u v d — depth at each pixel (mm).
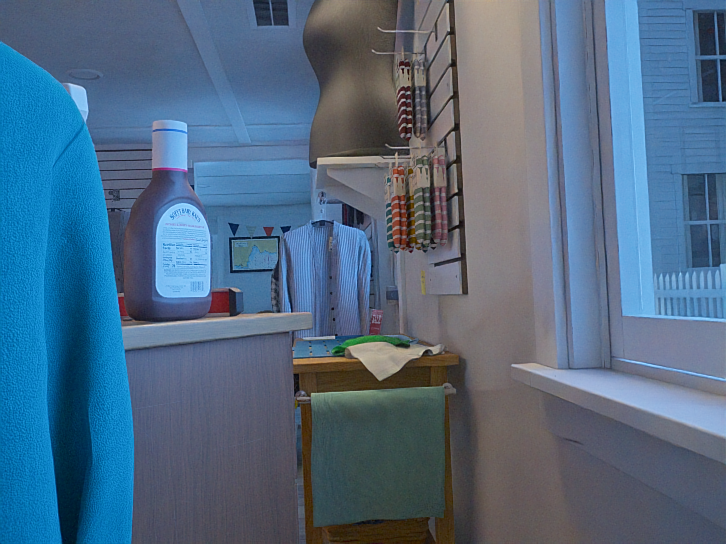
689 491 672
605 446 861
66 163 472
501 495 1418
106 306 476
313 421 1556
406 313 2657
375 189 2123
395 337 1908
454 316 1803
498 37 1311
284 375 942
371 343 1701
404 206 1794
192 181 5487
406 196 1852
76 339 472
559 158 1026
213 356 826
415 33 2223
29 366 427
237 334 843
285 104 4647
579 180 1012
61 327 472
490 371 1465
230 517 836
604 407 758
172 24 3226
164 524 747
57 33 3274
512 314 1292
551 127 1030
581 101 1017
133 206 819
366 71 2174
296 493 967
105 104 4468
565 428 995
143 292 797
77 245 474
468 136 1576
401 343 1780
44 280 465
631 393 764
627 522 850
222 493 826
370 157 2057
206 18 3174
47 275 467
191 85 4150
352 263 3533
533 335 1176
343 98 2173
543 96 1033
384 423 1573
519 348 1257
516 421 1294
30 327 430
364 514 1562
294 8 3088
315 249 3526
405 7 2404
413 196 1797
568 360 1021
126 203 5581
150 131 5222
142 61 3702
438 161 1673
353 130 2125
